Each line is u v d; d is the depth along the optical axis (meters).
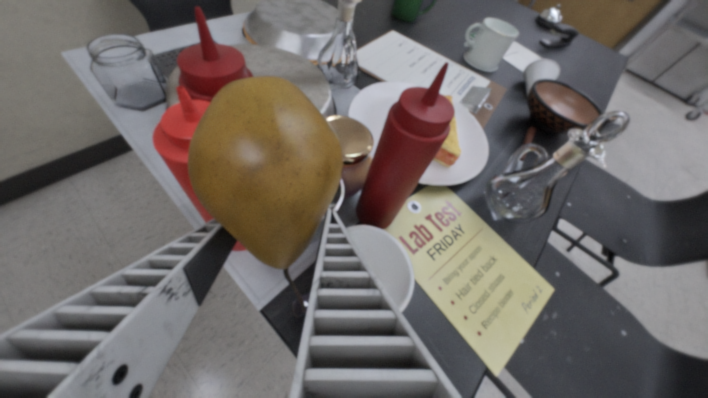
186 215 0.296
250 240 0.102
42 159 0.956
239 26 0.545
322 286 0.087
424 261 0.315
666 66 2.645
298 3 0.548
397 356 0.064
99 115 1.000
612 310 0.650
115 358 0.063
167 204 1.068
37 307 0.802
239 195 0.088
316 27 0.503
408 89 0.205
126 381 0.066
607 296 0.668
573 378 0.546
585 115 0.509
